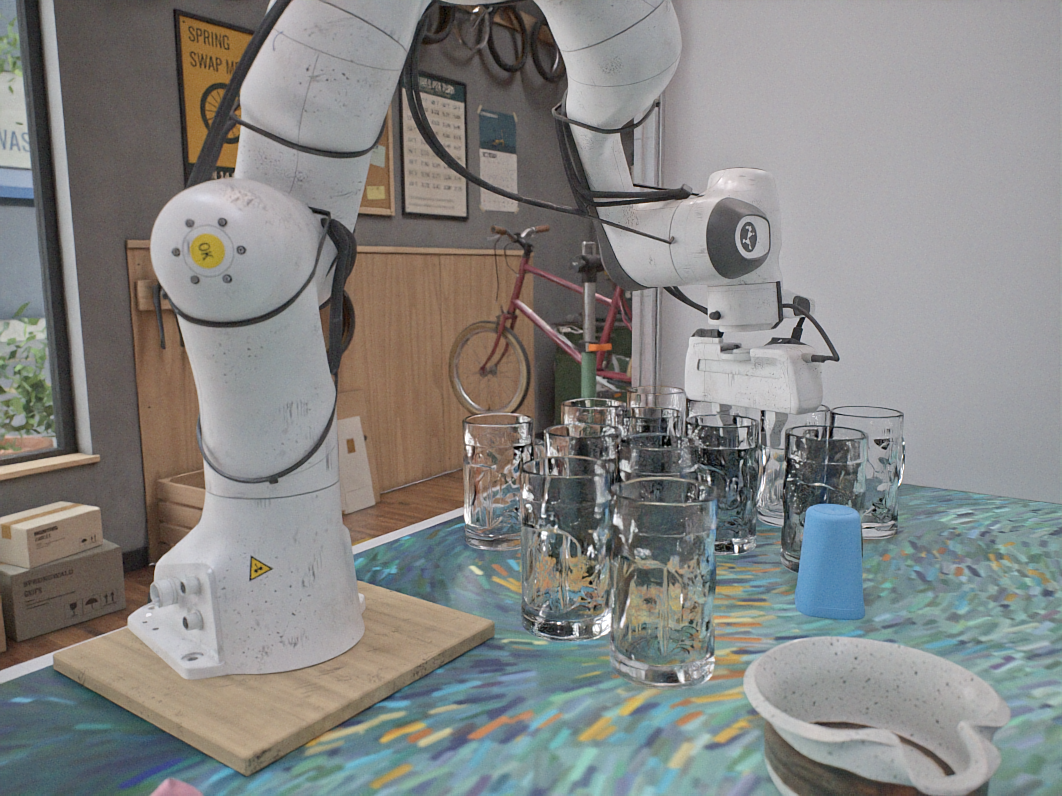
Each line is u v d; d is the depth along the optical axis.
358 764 0.574
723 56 1.393
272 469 0.666
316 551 0.693
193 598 0.702
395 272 4.268
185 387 3.337
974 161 1.199
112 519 3.138
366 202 4.062
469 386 4.840
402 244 4.307
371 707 0.649
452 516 1.165
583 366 3.369
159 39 3.147
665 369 1.527
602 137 0.854
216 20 3.323
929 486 1.288
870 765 0.471
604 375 3.676
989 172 1.190
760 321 0.964
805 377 0.928
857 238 1.305
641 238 0.929
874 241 1.291
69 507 2.820
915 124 1.237
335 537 0.714
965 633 0.772
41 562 2.640
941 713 0.558
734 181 0.936
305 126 0.637
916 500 1.215
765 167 1.375
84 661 0.697
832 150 1.310
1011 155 1.172
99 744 0.601
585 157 0.886
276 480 0.657
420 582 0.910
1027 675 0.692
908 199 1.255
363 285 4.091
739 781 0.552
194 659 0.688
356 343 4.082
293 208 0.624
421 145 4.359
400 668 0.680
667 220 0.910
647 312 1.490
